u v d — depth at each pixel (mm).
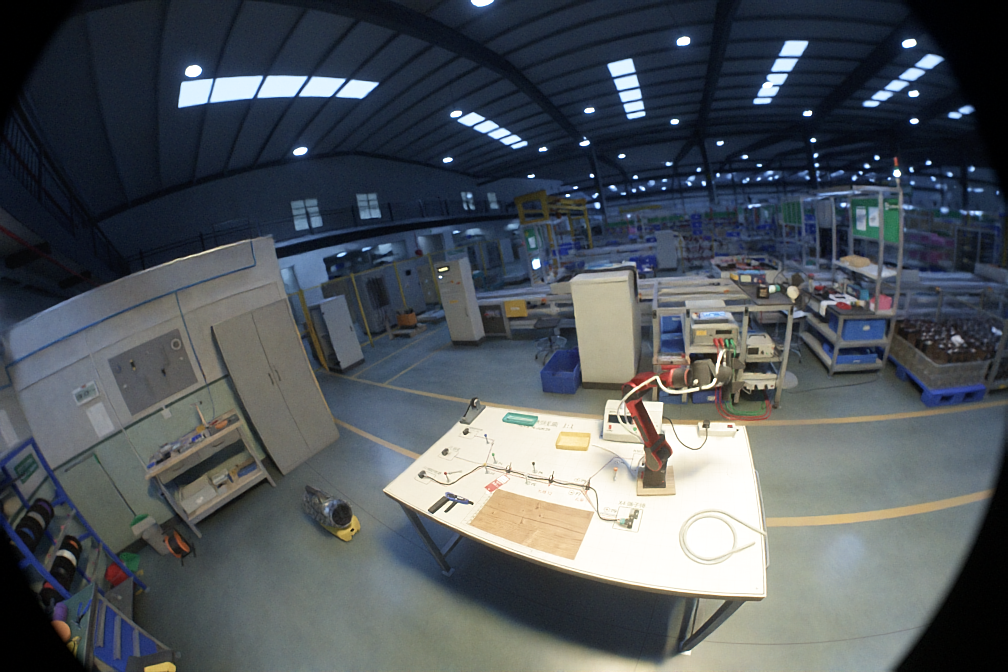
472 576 1375
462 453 1368
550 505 951
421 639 975
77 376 931
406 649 911
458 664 829
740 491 697
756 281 2161
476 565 1452
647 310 4592
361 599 1219
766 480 1296
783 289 1990
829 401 1540
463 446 1421
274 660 685
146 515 1268
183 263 1976
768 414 1830
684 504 761
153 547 1081
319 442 2953
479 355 4992
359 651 870
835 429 1269
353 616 1093
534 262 6089
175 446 1625
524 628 997
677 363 2180
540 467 1167
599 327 2910
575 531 811
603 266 3294
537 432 1410
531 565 1389
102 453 1044
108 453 1103
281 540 1647
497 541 843
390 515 1955
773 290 1856
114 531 895
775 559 800
